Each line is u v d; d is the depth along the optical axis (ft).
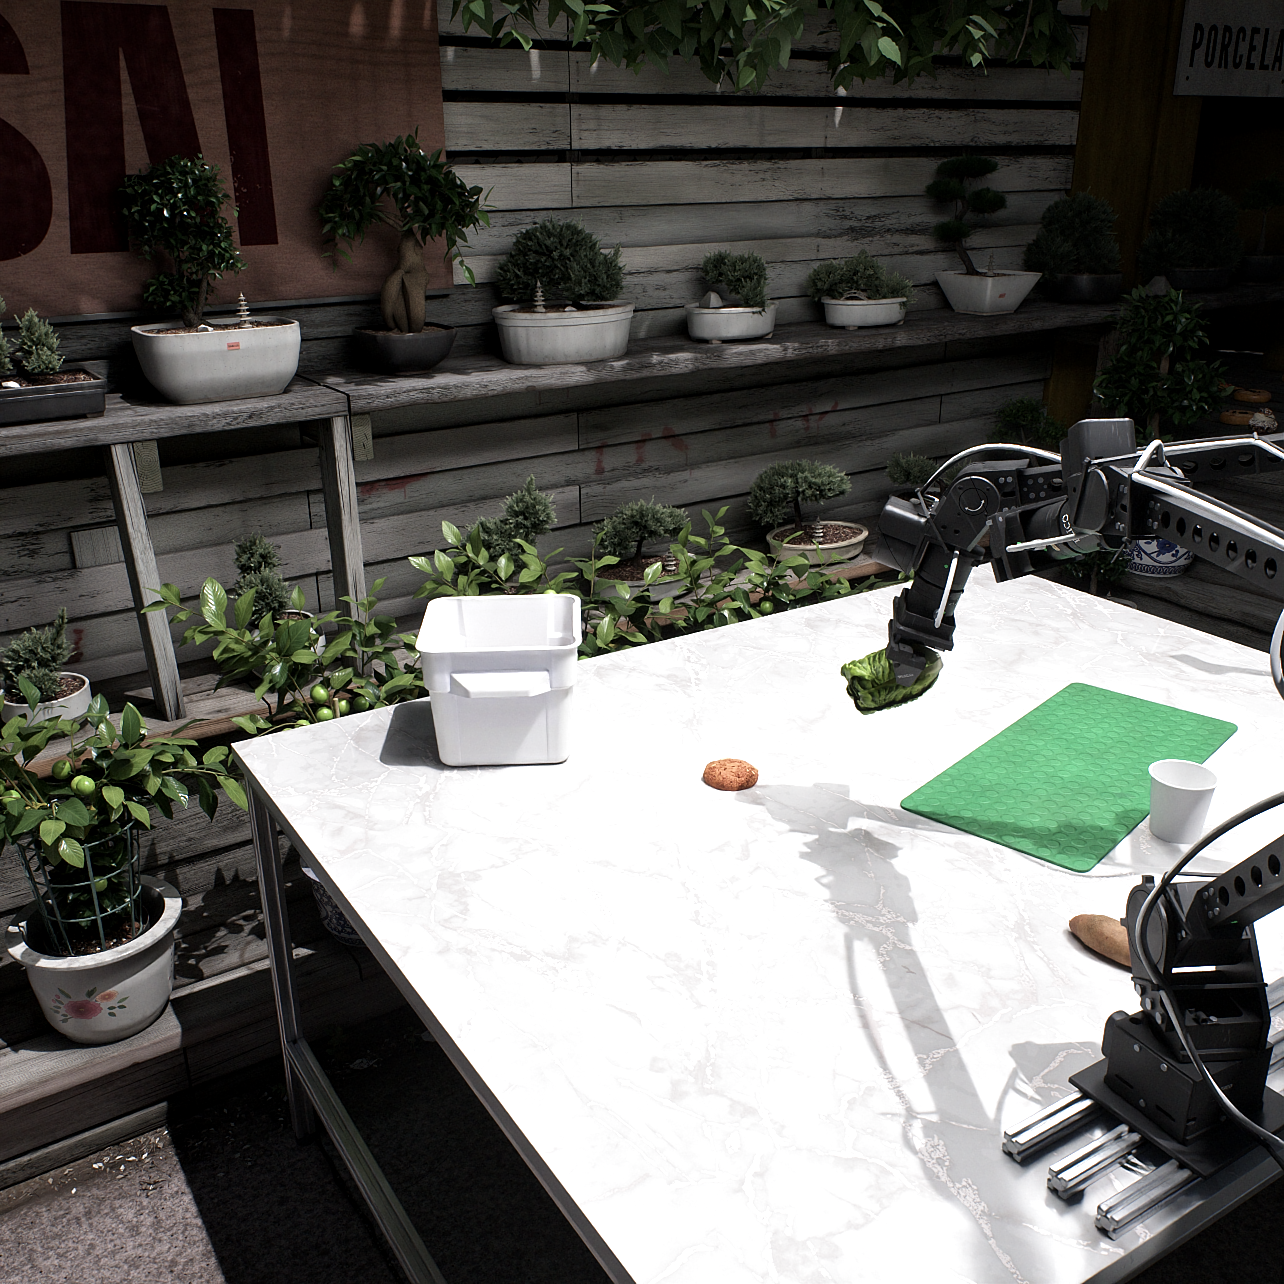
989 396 12.103
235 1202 6.481
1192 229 12.004
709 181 9.560
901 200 10.763
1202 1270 6.026
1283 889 3.036
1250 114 16.289
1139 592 11.020
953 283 10.752
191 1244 6.234
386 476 8.816
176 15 7.184
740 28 7.651
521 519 8.371
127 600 8.081
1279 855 3.009
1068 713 6.232
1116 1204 3.268
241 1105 7.135
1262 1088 3.530
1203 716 6.183
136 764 6.239
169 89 7.277
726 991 4.218
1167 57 11.928
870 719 6.223
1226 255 12.202
